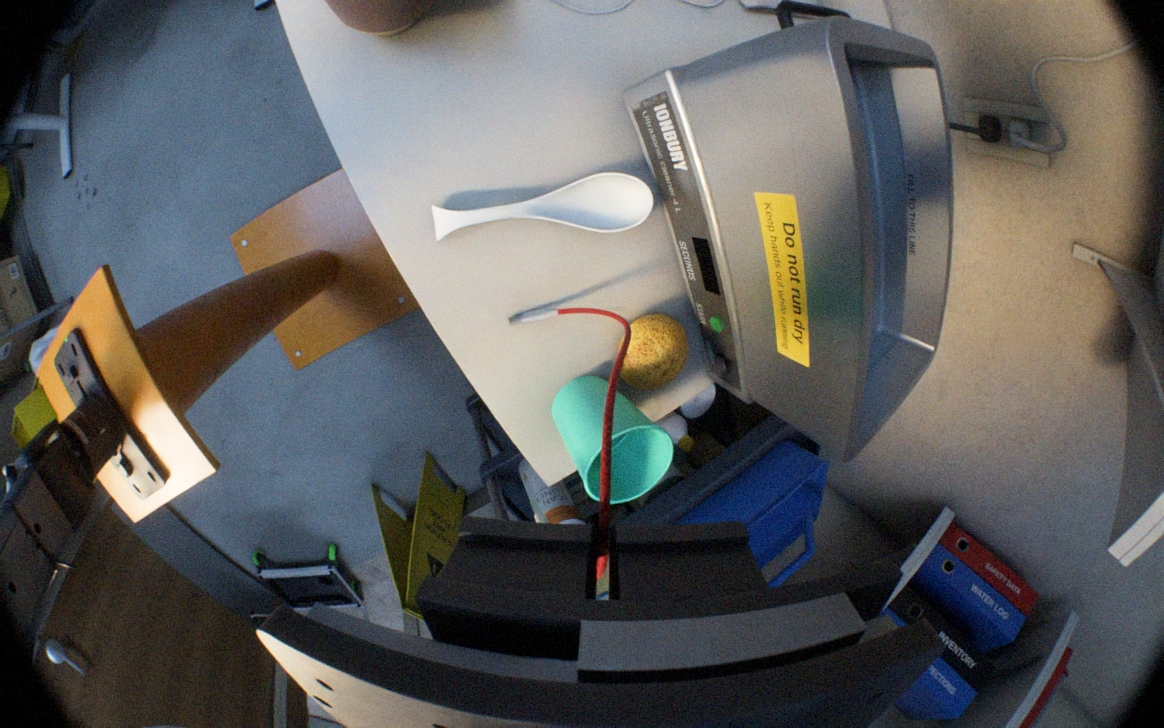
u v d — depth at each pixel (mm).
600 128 244
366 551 1331
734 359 312
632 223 268
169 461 177
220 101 478
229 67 436
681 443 759
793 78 112
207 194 590
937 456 480
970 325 338
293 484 1074
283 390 948
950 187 167
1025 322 243
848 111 102
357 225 868
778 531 621
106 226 362
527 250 265
